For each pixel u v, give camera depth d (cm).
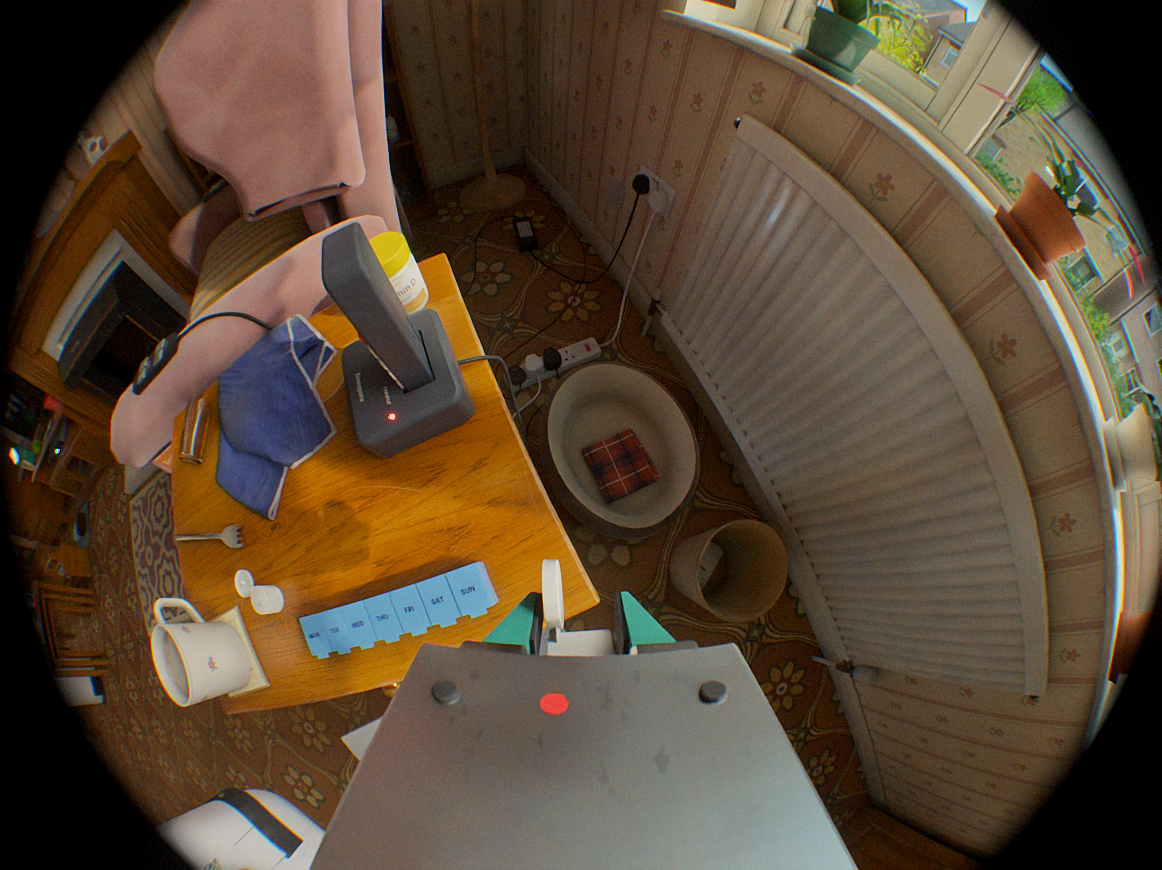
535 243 114.5
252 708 18.0
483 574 25.5
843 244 35.7
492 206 122.9
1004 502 22.8
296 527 26.0
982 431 25.1
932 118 22.8
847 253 36.0
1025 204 12.1
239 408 27.2
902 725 47.2
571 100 81.2
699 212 66.1
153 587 58.0
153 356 26.3
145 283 47.0
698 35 35.0
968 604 29.2
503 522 28.4
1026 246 14.1
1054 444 16.8
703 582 85.2
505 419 31.3
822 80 24.0
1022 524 19.9
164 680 9.8
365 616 22.5
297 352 29.9
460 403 27.5
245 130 15.8
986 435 24.6
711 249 61.6
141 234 33.0
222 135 14.2
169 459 35.4
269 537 25.2
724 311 67.7
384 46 57.4
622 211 93.1
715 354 76.8
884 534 46.7
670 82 48.7
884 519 45.9
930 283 29.5
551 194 129.7
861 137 26.9
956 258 24.2
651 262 93.5
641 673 6.8
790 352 55.9
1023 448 21.8
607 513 77.6
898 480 41.1
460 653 7.2
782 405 63.5
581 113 81.4
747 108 39.6
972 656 26.9
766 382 64.8
